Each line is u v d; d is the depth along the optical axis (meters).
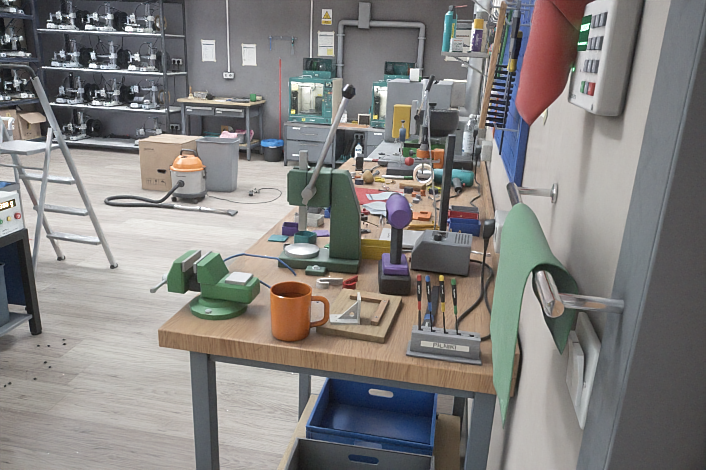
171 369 2.589
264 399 2.399
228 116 7.218
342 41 7.154
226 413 2.297
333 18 7.149
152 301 3.258
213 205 5.254
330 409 2.010
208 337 1.092
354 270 1.424
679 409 0.428
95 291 3.354
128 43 7.761
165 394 2.403
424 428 1.930
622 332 0.446
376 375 1.046
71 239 3.595
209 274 1.151
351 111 7.460
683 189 0.381
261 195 5.682
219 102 7.143
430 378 1.027
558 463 0.646
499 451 1.177
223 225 4.685
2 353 2.658
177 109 7.446
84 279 3.514
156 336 2.873
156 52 7.724
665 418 0.433
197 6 7.429
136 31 7.071
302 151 1.388
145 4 7.043
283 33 7.323
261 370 2.612
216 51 7.562
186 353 2.728
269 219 4.904
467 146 3.218
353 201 1.395
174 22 7.552
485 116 1.369
